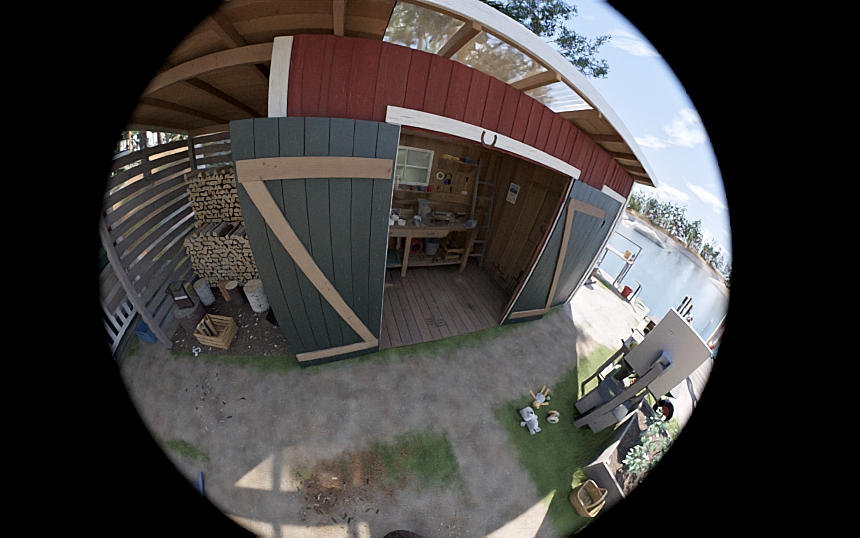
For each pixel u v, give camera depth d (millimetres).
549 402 1561
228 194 1815
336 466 973
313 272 1104
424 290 2882
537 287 2147
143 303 911
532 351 2144
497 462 1100
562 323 2623
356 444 1152
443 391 1656
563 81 744
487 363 1968
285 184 805
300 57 577
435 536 597
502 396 1639
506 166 2960
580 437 1179
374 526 636
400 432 1293
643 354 931
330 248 1092
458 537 582
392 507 781
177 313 1253
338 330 1494
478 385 1736
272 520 456
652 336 873
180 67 330
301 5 371
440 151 2743
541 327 2517
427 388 1667
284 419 1161
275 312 1150
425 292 2848
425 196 3092
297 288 1133
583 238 1854
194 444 629
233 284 1863
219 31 285
